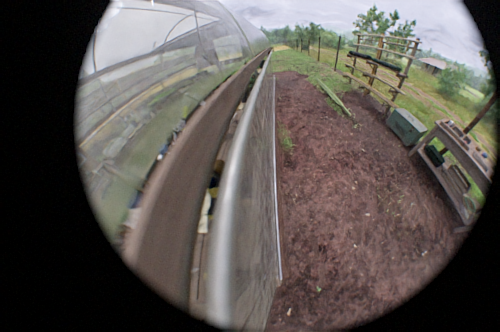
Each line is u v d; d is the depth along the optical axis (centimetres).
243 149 26.6
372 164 132.6
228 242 11.0
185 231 8.4
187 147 13.7
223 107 27.4
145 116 115.8
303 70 514.3
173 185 9.5
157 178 8.0
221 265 7.8
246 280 25.8
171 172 9.8
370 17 1029.8
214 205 44.9
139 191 87.3
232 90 33.8
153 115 134.2
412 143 138.1
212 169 30.8
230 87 32.2
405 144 145.1
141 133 95.7
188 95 59.8
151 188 6.9
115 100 594.3
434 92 390.9
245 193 92.2
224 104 28.0
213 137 21.7
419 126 123.7
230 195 17.0
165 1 24.2
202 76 288.1
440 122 75.7
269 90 313.1
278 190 116.7
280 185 124.9
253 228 68.6
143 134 99.2
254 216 76.6
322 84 336.5
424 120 181.7
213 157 32.7
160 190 7.4
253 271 35.4
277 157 152.0
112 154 52.0
